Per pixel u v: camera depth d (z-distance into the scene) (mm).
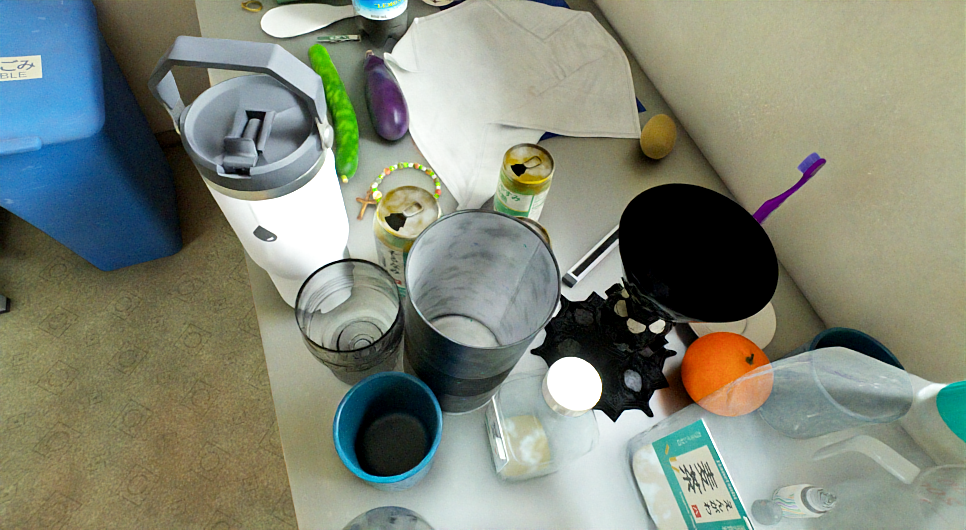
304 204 373
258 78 366
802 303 574
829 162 512
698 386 470
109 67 1185
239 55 297
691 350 490
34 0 1093
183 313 1367
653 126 630
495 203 563
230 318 1368
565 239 597
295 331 526
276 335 523
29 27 1056
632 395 502
